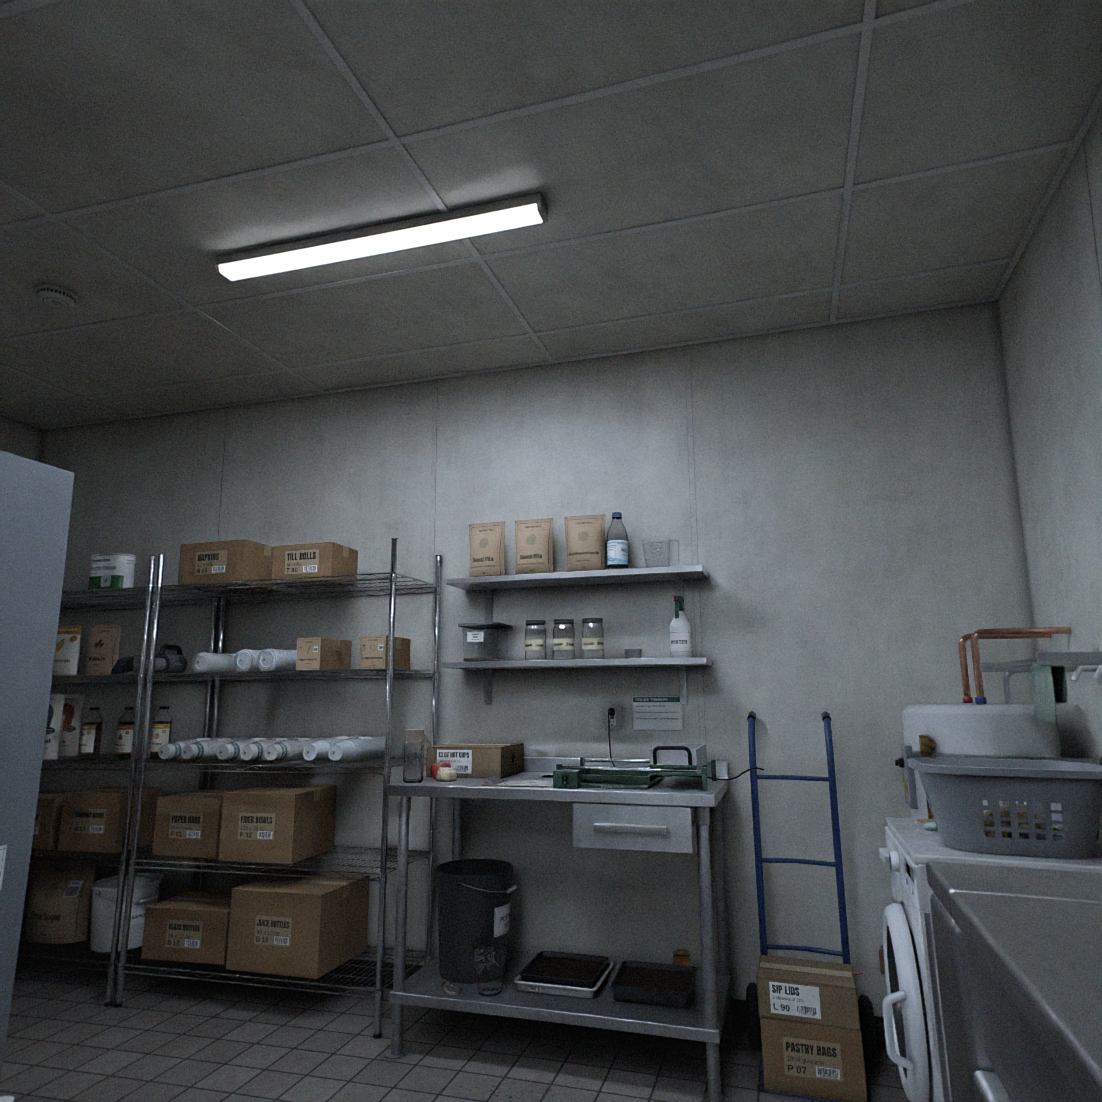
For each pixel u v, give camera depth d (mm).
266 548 3624
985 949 219
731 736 3108
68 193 2431
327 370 3705
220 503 4053
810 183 2386
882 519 3078
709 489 3302
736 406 3328
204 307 3107
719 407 3349
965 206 2513
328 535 3827
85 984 3479
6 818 1831
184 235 2638
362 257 2762
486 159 2267
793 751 3031
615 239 2659
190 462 4156
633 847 2578
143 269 2846
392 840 3460
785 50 1900
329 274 2872
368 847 3488
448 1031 2920
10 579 1869
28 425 4417
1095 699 2342
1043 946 209
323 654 3325
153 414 4261
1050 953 203
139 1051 2812
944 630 2947
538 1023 2982
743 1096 2452
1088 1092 146
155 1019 3083
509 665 3203
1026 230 2645
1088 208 2195
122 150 2241
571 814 3245
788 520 3183
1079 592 2409
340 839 3535
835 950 2879
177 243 2684
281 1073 2623
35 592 1926
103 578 3800
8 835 1834
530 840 3277
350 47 1888
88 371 3724
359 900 3317
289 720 3716
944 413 3077
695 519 3296
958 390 3076
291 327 3278
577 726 3299
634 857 3141
